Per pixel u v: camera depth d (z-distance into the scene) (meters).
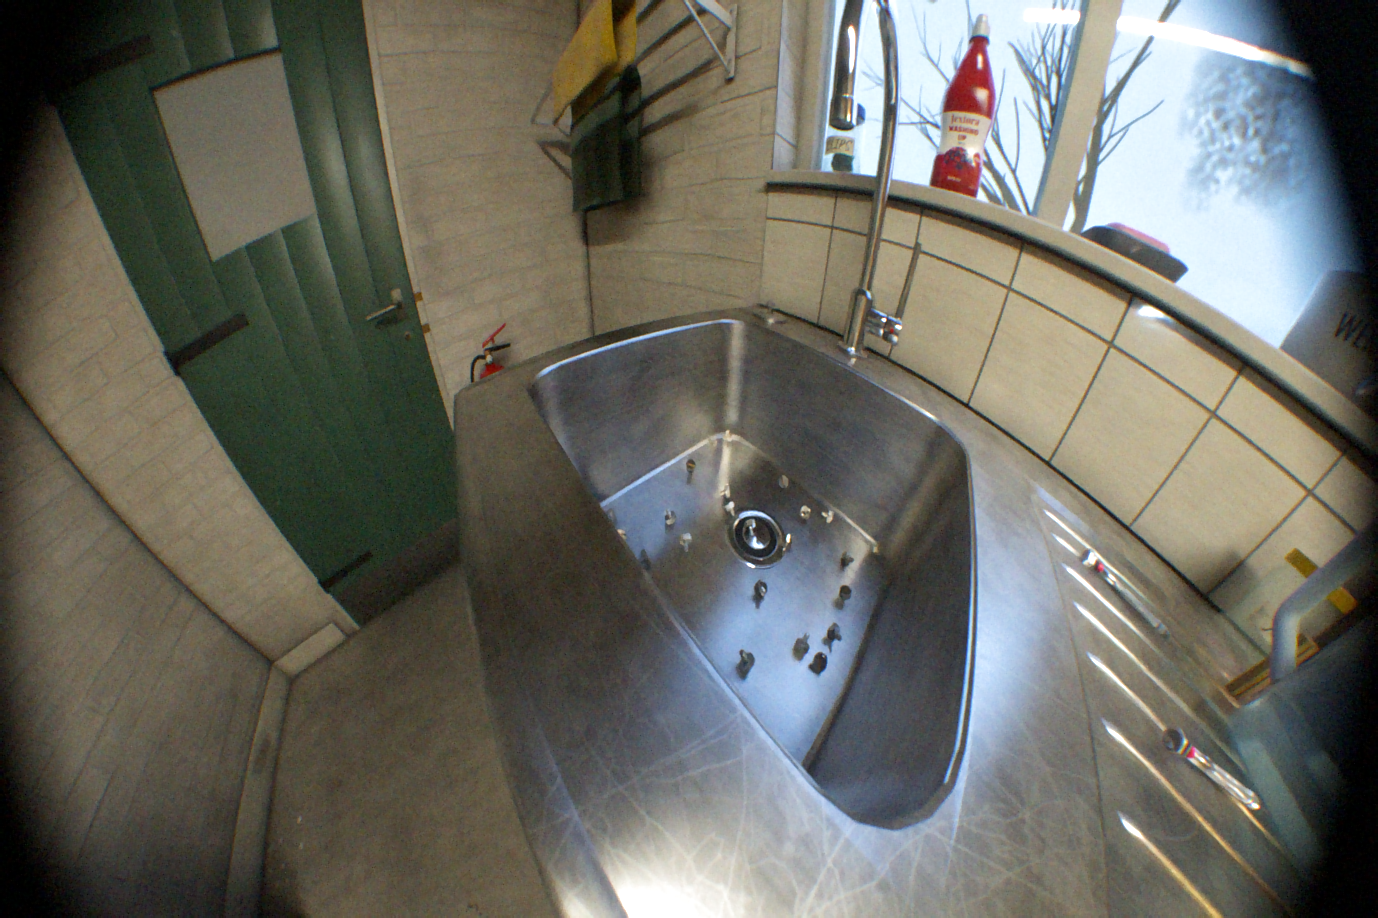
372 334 0.609
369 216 0.460
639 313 0.922
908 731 0.097
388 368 0.692
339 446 0.629
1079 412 0.155
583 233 1.012
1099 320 0.111
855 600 0.297
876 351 0.393
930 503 0.257
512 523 0.131
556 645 0.093
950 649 0.099
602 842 0.055
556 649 0.092
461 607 1.040
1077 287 0.123
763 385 0.447
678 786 0.066
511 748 0.067
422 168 0.512
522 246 0.875
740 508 0.401
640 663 0.091
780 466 0.465
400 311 0.654
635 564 0.118
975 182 0.188
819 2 0.234
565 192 0.879
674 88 0.462
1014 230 0.160
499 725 0.070
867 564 0.332
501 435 0.187
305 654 0.642
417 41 0.312
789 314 0.511
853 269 0.373
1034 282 0.165
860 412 0.328
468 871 0.458
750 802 0.062
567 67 0.363
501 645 0.089
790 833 0.055
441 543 1.095
